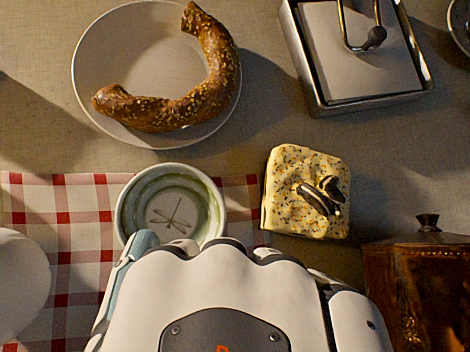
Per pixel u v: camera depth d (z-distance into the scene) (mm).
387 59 309
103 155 268
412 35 317
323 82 292
